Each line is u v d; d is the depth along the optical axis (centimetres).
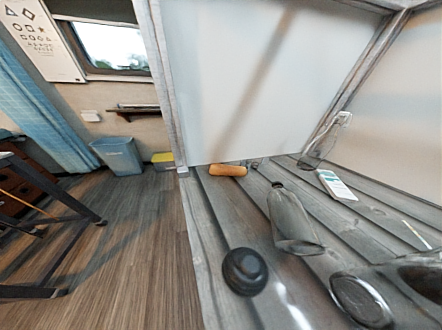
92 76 108.7
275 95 40.7
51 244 86.3
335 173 48.3
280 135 53.5
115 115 132.4
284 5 27.3
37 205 115.5
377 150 43.1
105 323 57.2
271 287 19.3
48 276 59.0
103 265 76.3
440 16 29.4
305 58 35.7
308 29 31.3
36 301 62.8
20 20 80.5
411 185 38.2
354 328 16.0
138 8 20.3
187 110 36.3
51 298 59.8
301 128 54.1
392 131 39.3
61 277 71.0
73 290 66.5
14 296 47.8
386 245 25.1
